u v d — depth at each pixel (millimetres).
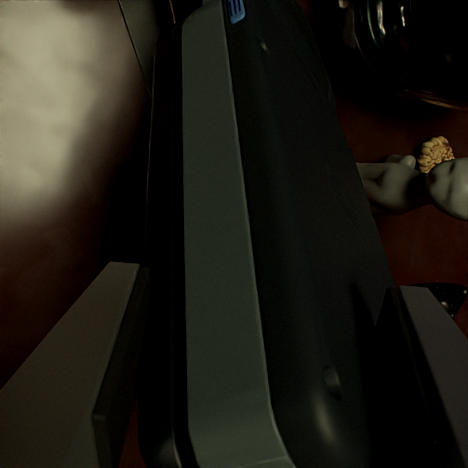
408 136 375
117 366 72
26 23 278
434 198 279
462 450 61
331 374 74
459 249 403
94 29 292
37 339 298
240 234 90
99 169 301
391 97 367
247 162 100
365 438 74
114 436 71
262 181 95
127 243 311
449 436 64
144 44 300
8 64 277
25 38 279
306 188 103
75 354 71
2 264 287
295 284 79
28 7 278
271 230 87
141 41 299
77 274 302
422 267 392
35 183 289
